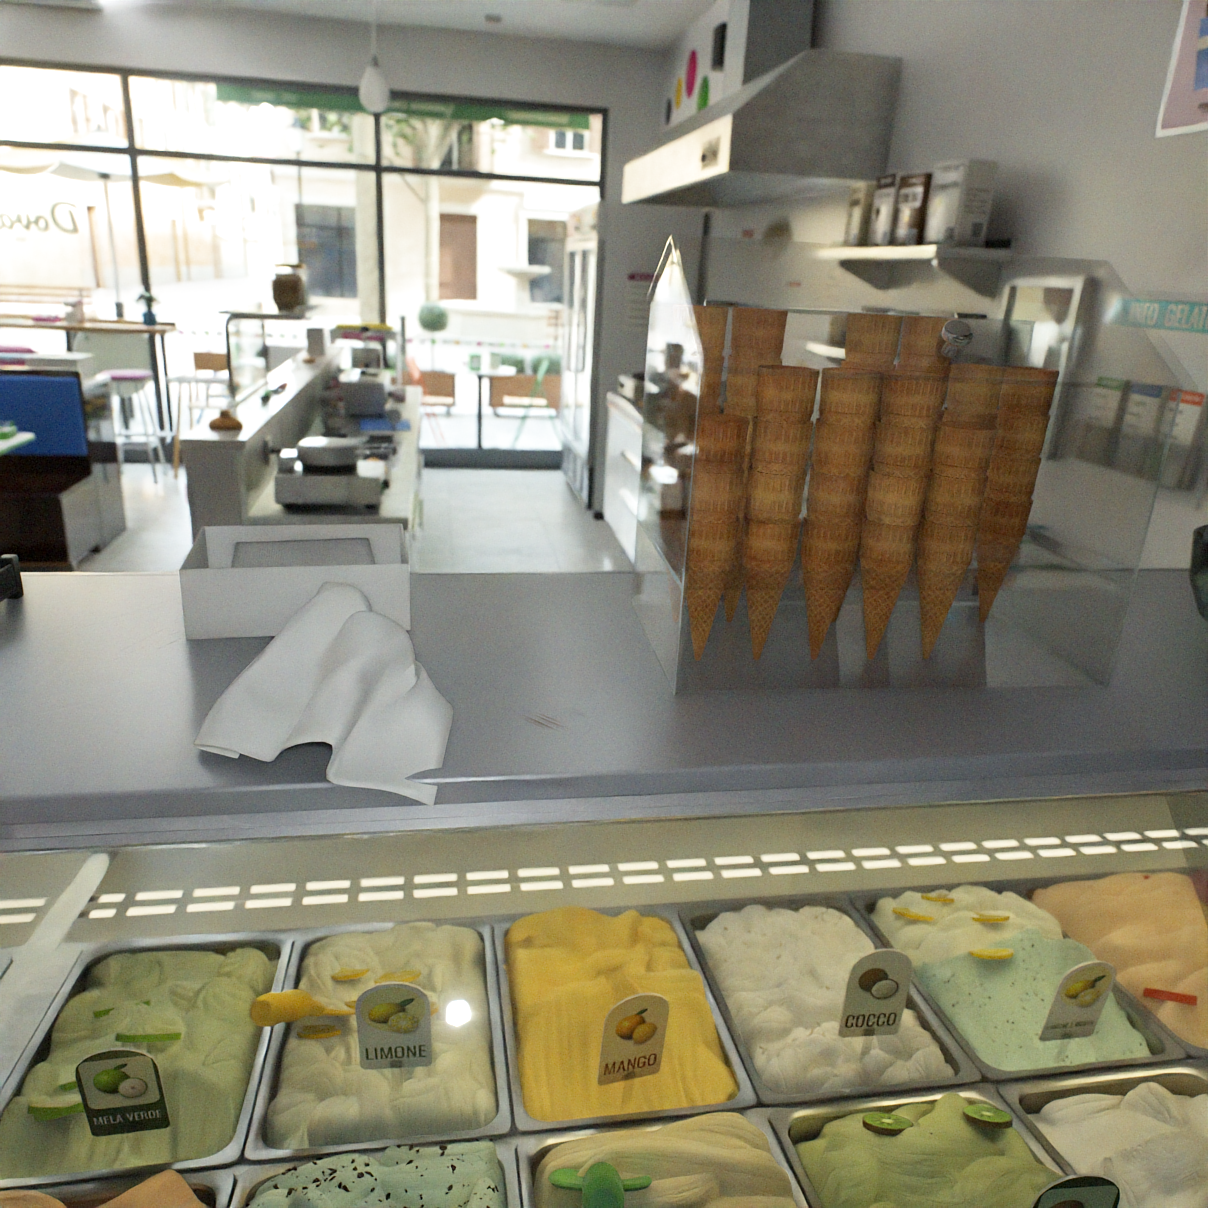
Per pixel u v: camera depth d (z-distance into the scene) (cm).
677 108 658.1
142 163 796.0
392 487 306.5
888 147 353.4
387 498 292.1
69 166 887.8
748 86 390.2
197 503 261.4
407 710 64.5
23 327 653.9
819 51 338.1
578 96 696.5
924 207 295.3
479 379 817.7
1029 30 270.8
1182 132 215.0
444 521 615.4
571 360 726.3
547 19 627.1
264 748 60.1
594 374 602.3
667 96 688.1
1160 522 223.8
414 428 415.8
